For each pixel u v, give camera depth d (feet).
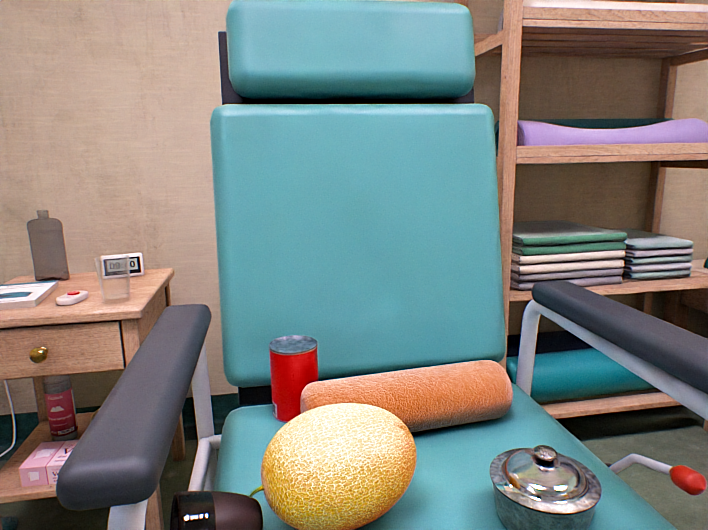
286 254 3.233
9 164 5.020
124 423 1.572
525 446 2.605
